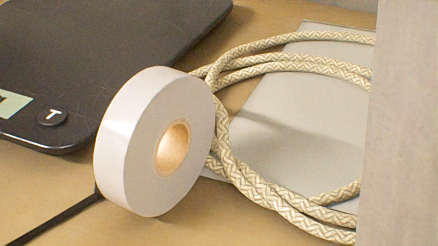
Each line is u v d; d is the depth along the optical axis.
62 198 0.379
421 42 0.197
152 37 0.488
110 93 0.431
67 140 0.392
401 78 0.209
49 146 0.389
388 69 0.211
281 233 0.351
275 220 0.359
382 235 0.249
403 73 0.207
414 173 0.223
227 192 0.378
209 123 0.375
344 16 0.543
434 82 0.200
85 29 0.502
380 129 0.225
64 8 0.532
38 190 0.385
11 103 0.425
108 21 0.511
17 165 0.404
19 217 0.368
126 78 0.445
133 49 0.475
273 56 0.480
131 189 0.331
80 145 0.393
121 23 0.508
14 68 0.460
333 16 0.543
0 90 0.438
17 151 0.415
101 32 0.497
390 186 0.234
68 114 0.414
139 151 0.327
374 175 0.238
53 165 0.403
